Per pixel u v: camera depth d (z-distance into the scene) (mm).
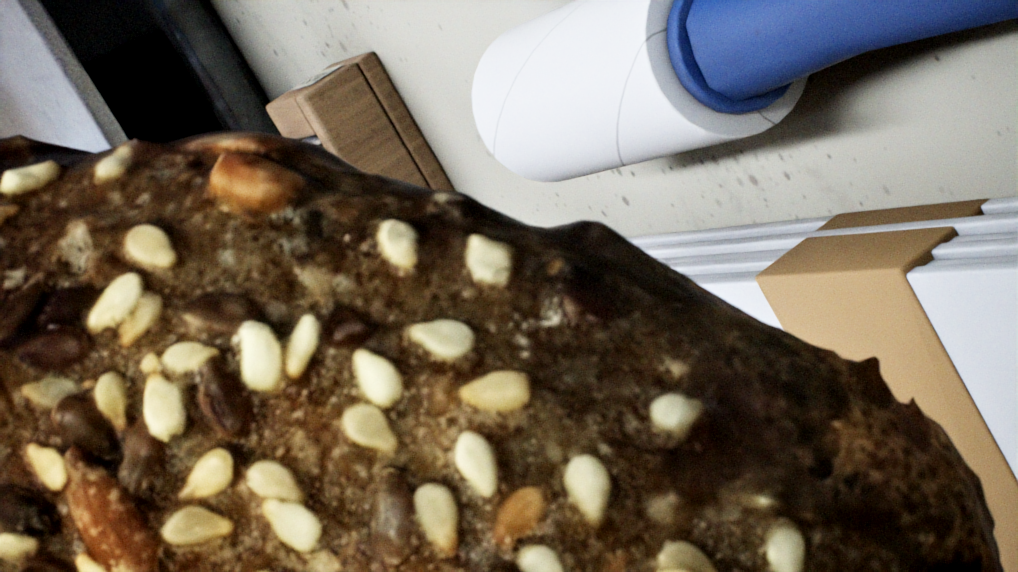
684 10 437
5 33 745
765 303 488
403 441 116
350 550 115
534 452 115
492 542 114
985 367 427
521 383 115
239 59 774
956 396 441
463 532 114
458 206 125
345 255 122
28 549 120
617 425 116
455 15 605
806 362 120
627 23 447
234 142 131
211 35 768
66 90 723
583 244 123
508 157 525
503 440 115
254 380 119
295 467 117
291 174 125
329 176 128
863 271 443
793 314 479
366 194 126
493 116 519
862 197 483
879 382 122
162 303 123
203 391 119
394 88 673
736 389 117
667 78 441
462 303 119
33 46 724
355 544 115
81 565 119
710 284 507
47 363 124
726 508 115
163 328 122
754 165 515
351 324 119
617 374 117
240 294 122
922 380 449
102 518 118
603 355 117
